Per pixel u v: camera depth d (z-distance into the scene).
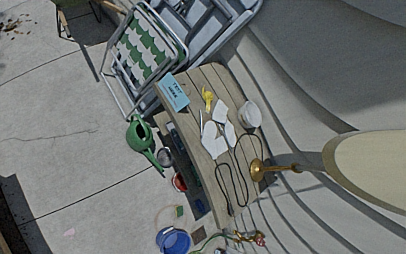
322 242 0.675
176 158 1.289
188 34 0.810
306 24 0.467
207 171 0.695
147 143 1.358
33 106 1.644
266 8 0.510
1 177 1.514
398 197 0.356
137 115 1.316
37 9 1.916
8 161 1.543
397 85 0.430
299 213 0.679
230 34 0.606
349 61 0.446
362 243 0.599
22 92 1.671
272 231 0.836
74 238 1.428
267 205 0.806
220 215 0.657
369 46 0.430
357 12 0.428
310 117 0.523
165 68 0.970
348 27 0.436
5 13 1.920
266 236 0.882
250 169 0.689
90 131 1.606
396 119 0.445
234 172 0.694
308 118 0.527
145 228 1.451
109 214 1.473
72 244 1.417
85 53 1.763
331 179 0.552
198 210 1.476
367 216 0.557
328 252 0.680
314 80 0.484
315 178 0.583
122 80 1.597
